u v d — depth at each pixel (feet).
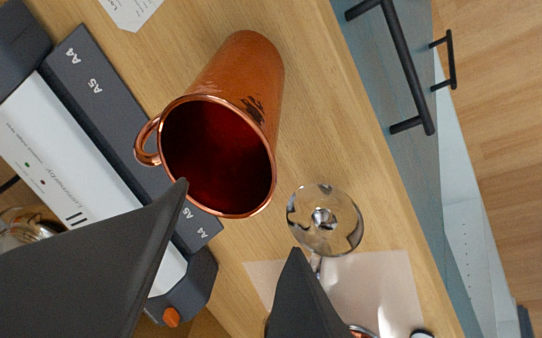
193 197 1.110
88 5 1.262
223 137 1.224
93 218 1.484
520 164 4.384
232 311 2.061
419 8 2.853
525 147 4.258
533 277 5.227
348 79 1.160
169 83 1.345
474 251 4.087
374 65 1.598
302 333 0.337
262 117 0.957
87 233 0.230
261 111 0.963
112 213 1.482
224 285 1.945
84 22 1.303
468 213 4.380
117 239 0.242
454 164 4.268
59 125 1.331
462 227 4.325
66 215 1.522
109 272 0.212
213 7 1.147
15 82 1.249
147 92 1.395
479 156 4.470
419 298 1.599
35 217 1.730
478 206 4.358
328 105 1.221
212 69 1.008
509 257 5.153
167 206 0.319
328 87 1.187
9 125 1.307
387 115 1.618
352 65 1.209
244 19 1.140
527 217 4.740
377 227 1.447
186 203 1.606
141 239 0.257
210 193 1.134
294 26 1.110
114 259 0.224
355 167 1.324
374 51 1.637
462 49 3.880
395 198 1.350
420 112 1.513
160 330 2.136
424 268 1.497
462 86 4.082
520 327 5.405
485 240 4.086
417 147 1.962
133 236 0.255
